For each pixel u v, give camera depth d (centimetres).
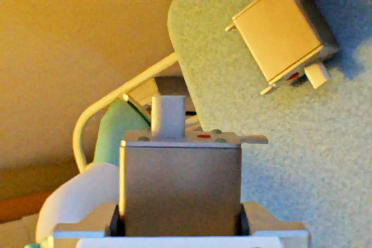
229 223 28.1
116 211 29.0
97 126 122.3
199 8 53.1
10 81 82.2
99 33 76.8
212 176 27.8
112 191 49.9
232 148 27.8
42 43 73.7
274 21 46.7
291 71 46.6
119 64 90.8
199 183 27.8
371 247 46.9
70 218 46.2
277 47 46.7
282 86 49.9
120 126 55.0
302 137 49.2
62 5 65.7
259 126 50.9
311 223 49.1
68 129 117.0
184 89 107.8
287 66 46.4
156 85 102.3
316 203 48.9
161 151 27.7
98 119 117.3
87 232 25.1
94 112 61.0
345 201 47.8
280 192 50.2
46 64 80.8
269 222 25.9
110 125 54.7
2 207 122.5
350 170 47.5
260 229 25.3
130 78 99.2
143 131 30.0
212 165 27.8
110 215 28.1
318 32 45.5
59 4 65.3
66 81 90.0
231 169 27.8
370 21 46.5
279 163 50.2
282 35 46.5
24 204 125.9
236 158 27.8
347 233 47.8
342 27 47.5
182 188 27.9
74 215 46.5
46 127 110.3
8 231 120.6
